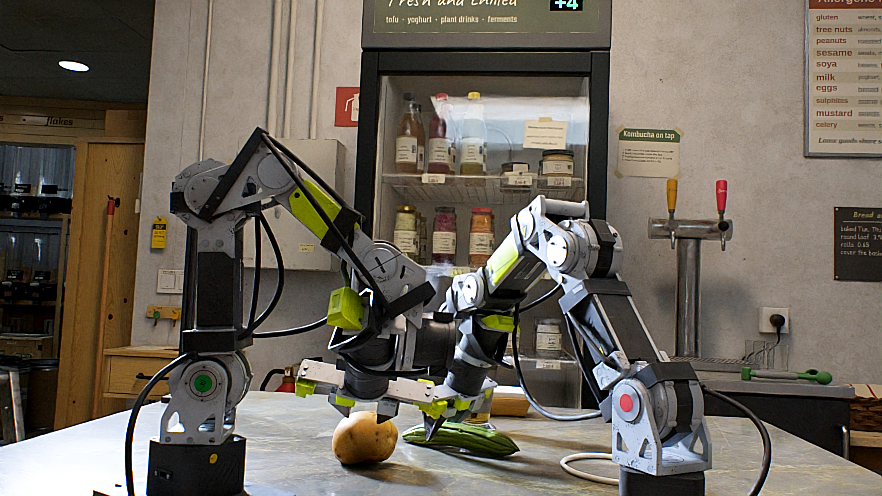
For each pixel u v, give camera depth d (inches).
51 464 33.41
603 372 28.25
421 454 38.76
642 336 29.24
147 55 198.65
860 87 91.31
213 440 27.45
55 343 231.64
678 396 26.14
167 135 101.34
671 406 25.88
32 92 242.12
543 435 45.77
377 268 28.53
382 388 31.15
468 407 39.32
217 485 27.78
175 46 102.27
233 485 28.45
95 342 106.85
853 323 89.52
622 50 95.33
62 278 233.26
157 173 101.05
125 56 200.30
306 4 100.64
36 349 224.69
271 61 98.85
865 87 91.24
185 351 27.79
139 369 89.43
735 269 91.56
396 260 28.71
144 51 195.40
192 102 101.32
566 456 39.76
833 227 90.68
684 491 25.27
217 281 28.15
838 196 90.91
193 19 102.30
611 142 94.53
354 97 98.69
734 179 92.46
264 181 28.28
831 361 89.45
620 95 94.89
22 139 245.89
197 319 27.98
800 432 66.80
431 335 29.24
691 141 93.42
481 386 39.57
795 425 66.90
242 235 30.48
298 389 31.65
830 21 92.35
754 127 92.70
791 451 43.82
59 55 201.84
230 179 28.02
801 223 91.14
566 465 36.34
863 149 90.67
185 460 26.89
